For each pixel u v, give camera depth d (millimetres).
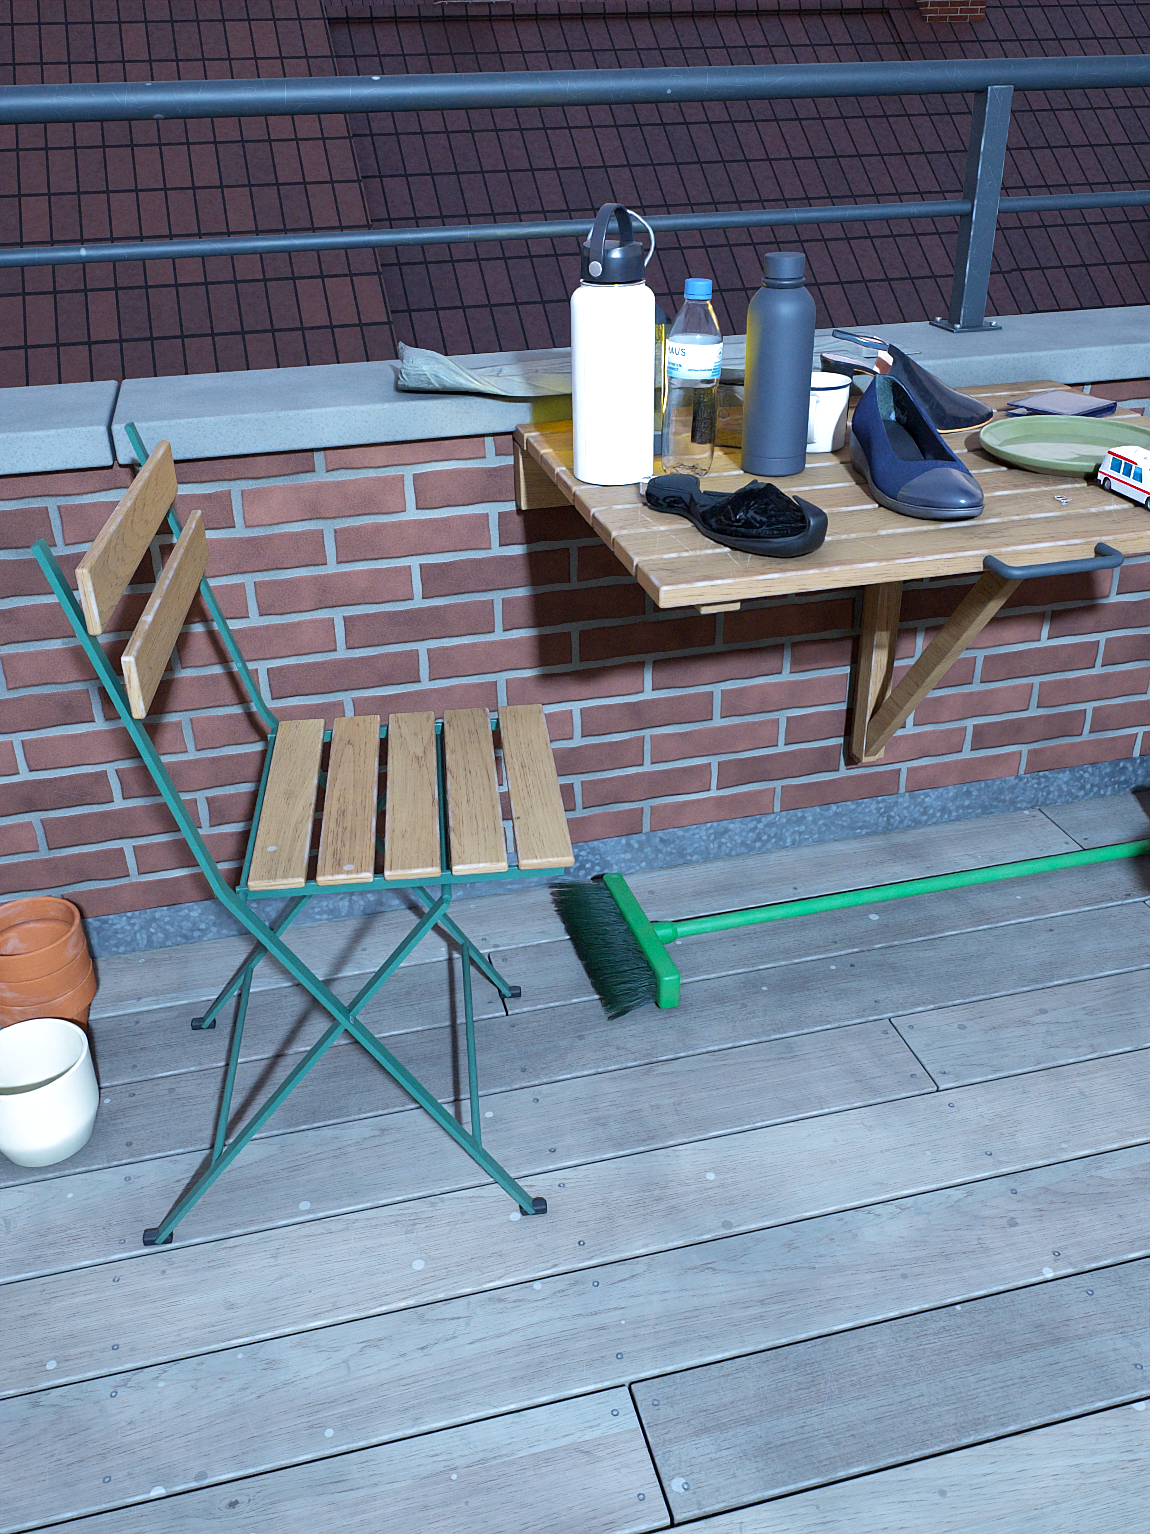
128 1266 1418
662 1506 1171
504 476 1724
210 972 1875
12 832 1789
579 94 1671
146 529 1265
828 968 1851
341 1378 1292
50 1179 1532
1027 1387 1267
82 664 1702
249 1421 1253
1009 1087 1632
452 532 1742
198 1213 1481
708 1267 1401
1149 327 1938
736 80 1709
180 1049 1729
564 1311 1356
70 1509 1181
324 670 1790
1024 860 2089
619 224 1356
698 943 1910
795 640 1955
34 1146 1510
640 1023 1755
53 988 1621
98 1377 1307
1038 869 2016
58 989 1626
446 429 1650
